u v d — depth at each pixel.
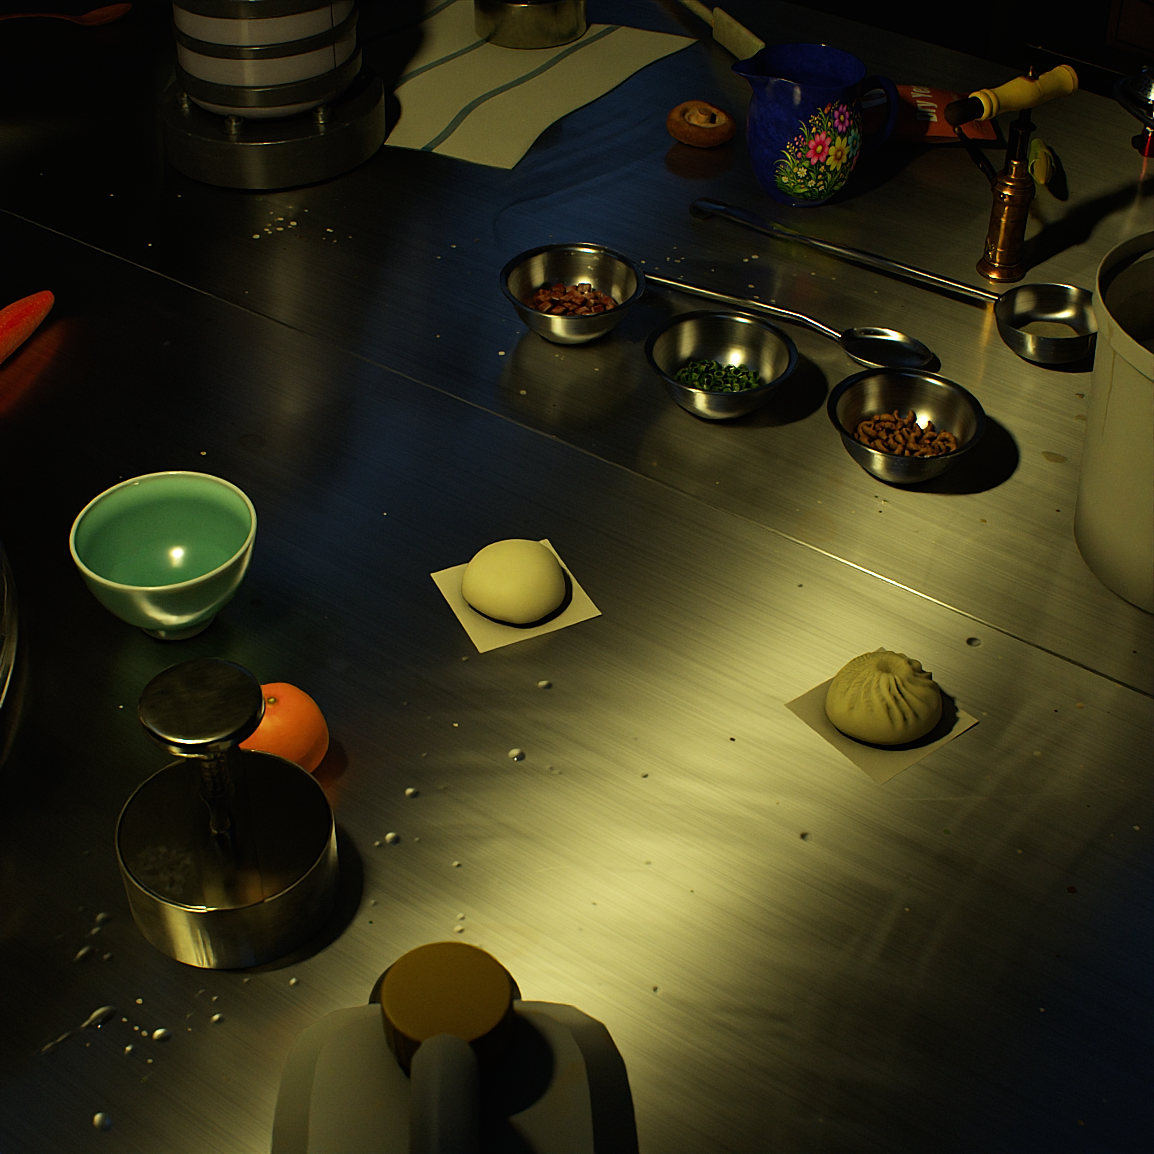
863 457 1.212
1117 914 0.951
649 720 1.061
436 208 1.521
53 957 0.921
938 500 1.223
